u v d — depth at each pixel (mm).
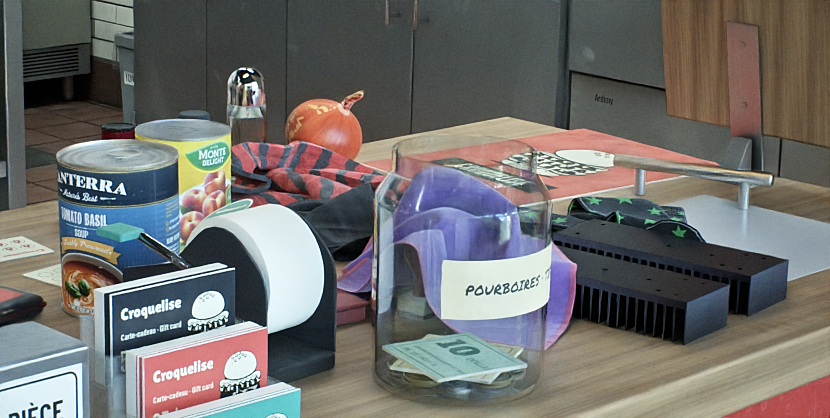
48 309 1397
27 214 1653
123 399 1221
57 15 6456
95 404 1211
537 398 1243
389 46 4550
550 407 1228
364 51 4615
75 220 1362
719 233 1650
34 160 5748
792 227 1676
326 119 1799
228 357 1078
